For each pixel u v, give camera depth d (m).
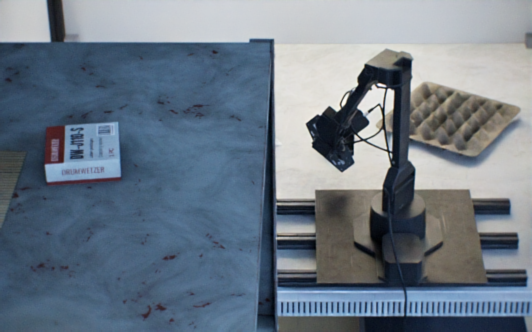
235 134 1.955
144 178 1.861
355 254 3.180
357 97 3.110
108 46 2.188
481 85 3.924
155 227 1.763
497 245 3.246
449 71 3.996
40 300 1.637
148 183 1.850
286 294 3.121
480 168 3.553
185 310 1.618
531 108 3.810
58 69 2.125
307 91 3.906
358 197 3.380
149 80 2.092
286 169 3.560
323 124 3.204
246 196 1.821
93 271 1.685
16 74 2.113
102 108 2.022
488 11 4.088
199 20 4.117
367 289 3.128
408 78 3.033
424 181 3.505
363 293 3.121
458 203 3.353
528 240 3.282
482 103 3.803
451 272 3.118
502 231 3.315
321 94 3.890
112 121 1.990
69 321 1.603
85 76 2.105
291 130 3.725
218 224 1.767
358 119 3.323
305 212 3.378
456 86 3.920
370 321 3.703
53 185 1.847
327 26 4.122
